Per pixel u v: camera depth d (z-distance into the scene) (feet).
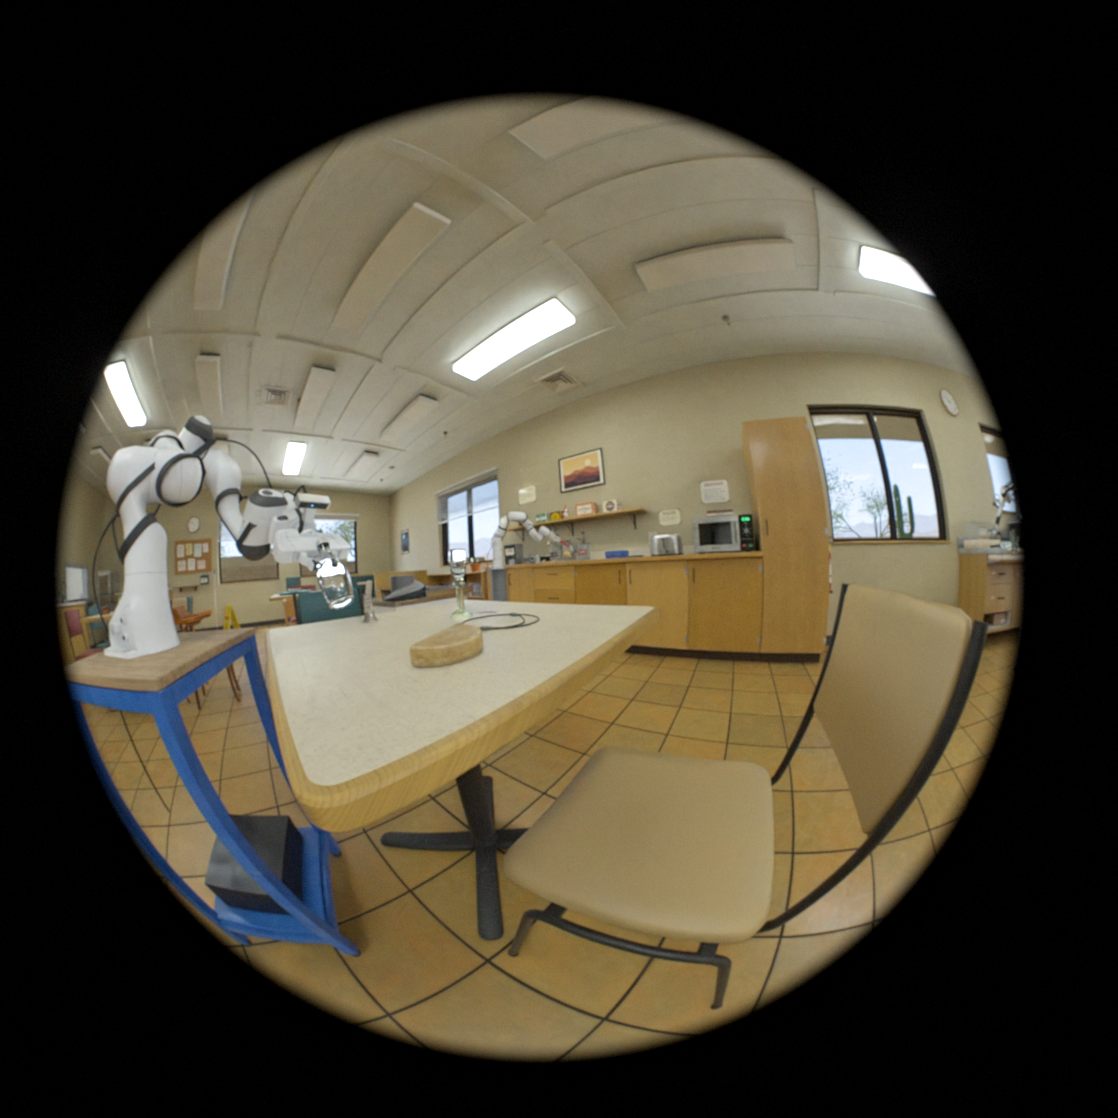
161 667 0.425
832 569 5.565
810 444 4.473
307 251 1.677
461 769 0.569
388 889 1.280
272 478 12.568
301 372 5.564
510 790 3.008
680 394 8.002
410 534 19.629
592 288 4.589
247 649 1.306
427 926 0.973
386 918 0.937
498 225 2.645
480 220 2.448
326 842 1.370
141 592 0.465
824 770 1.874
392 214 1.732
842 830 0.902
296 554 1.534
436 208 1.908
